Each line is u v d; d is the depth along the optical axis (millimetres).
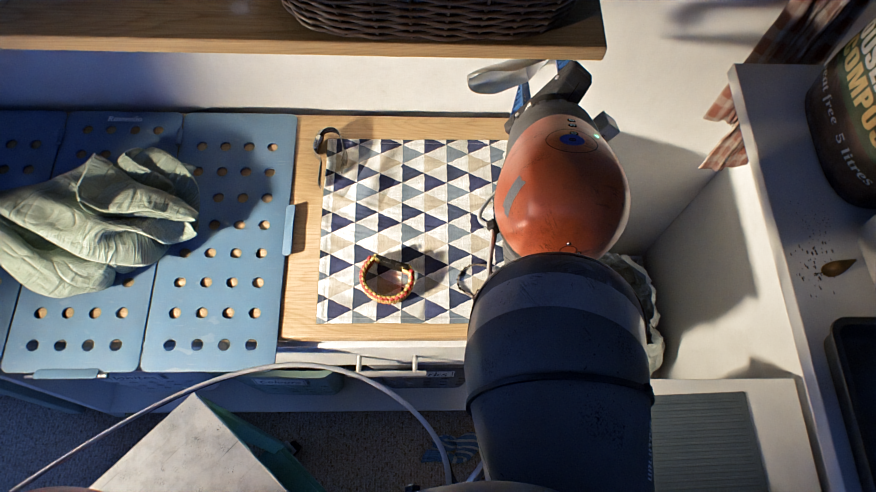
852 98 726
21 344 890
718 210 1326
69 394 1410
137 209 888
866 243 732
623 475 378
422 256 977
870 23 715
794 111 827
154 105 1085
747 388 1019
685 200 1449
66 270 867
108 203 885
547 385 385
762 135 809
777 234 753
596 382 385
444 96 1074
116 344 930
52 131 1035
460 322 937
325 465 1657
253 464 874
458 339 941
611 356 395
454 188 1030
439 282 961
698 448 974
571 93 704
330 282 953
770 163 792
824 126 780
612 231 537
